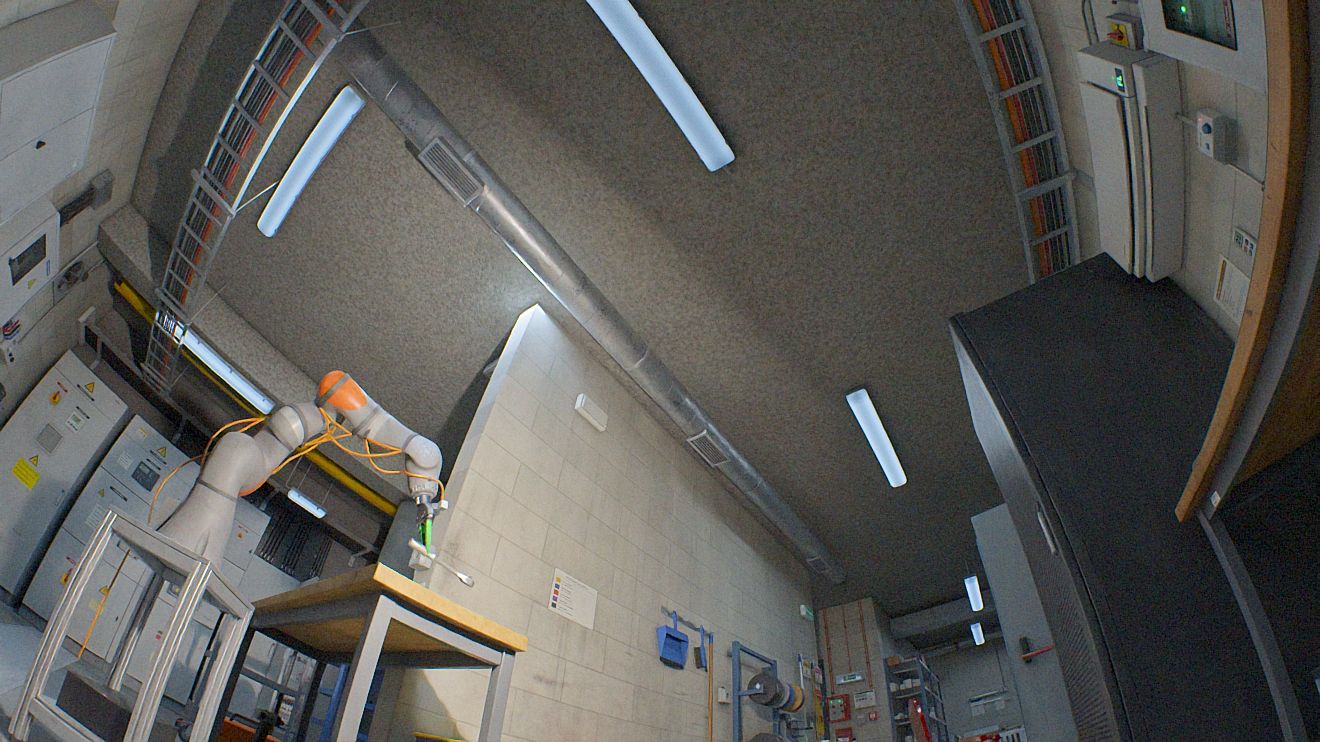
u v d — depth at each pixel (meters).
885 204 2.354
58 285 1.703
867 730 4.734
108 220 1.944
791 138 2.153
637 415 3.379
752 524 4.382
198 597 0.752
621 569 2.584
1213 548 0.714
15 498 1.402
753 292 2.791
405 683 1.323
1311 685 0.387
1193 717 0.574
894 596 5.889
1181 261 1.124
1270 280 0.367
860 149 2.160
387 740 1.164
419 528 1.461
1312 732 0.325
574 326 3.005
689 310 2.897
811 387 3.295
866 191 2.314
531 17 1.758
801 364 3.156
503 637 1.077
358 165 2.217
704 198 2.401
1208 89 0.655
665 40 1.849
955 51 1.749
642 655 2.420
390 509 4.263
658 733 2.236
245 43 1.604
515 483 2.179
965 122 1.987
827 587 5.612
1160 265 1.151
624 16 1.702
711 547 3.554
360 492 4.024
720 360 3.160
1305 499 0.604
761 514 4.428
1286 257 0.337
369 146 2.146
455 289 2.818
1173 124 0.834
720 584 3.449
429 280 2.769
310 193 2.305
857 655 5.442
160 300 2.247
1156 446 1.003
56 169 0.962
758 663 3.455
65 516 1.936
